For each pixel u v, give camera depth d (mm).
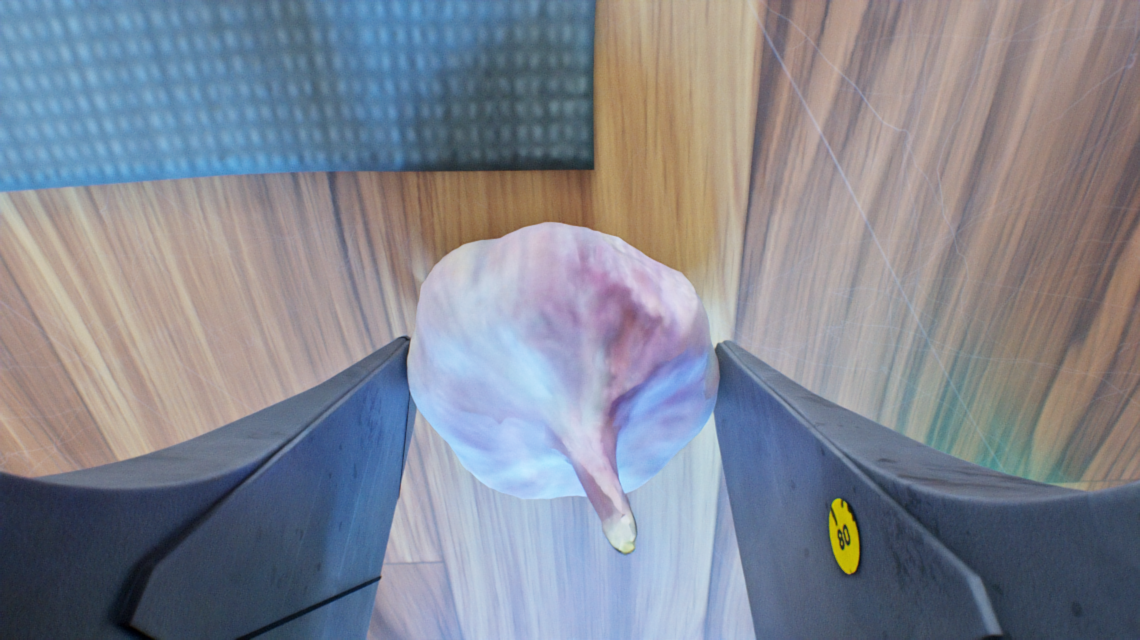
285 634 87
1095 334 161
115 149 131
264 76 124
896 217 144
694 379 127
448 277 124
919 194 142
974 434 179
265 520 80
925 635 67
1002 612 57
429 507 192
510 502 191
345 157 133
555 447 116
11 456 180
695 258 149
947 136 135
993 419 176
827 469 89
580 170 138
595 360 114
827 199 142
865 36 125
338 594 106
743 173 139
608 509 98
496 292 118
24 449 179
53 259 148
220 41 121
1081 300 156
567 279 116
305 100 127
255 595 79
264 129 130
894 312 158
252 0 117
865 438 91
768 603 115
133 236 145
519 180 139
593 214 144
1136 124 134
